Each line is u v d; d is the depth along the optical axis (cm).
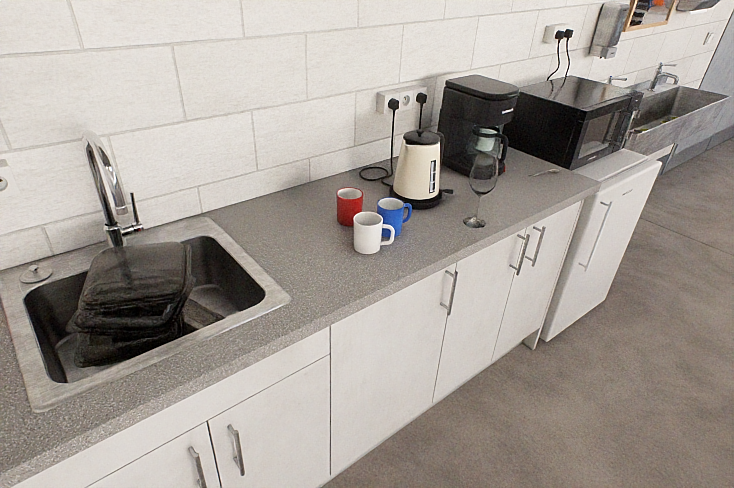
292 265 128.1
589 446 190.0
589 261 203.4
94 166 116.1
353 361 135.9
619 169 206.3
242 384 110.5
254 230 141.9
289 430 131.3
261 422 121.7
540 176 182.8
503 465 181.3
